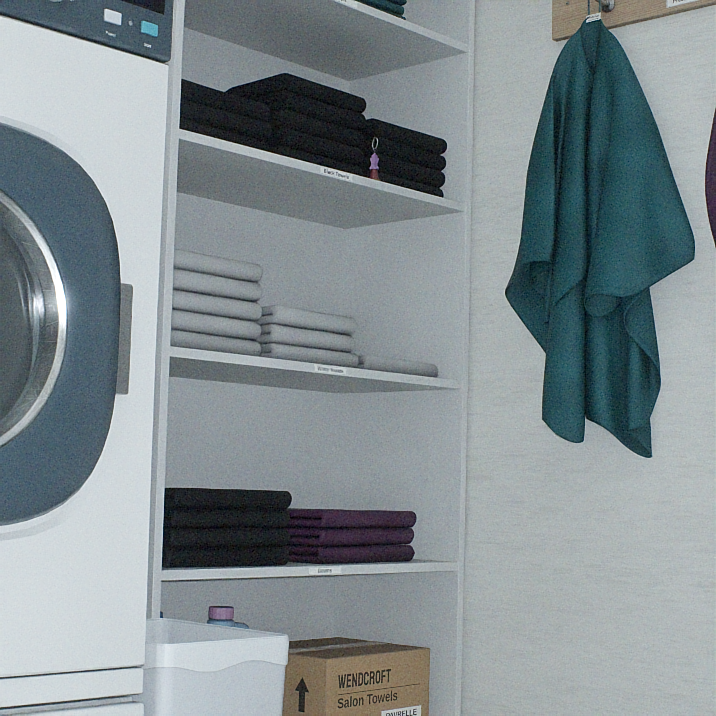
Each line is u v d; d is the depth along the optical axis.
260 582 3.007
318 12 2.802
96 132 1.785
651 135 2.644
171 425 2.849
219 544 2.506
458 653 2.918
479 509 2.960
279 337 2.643
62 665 1.713
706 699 2.558
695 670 2.579
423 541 3.002
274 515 2.611
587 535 2.769
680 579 2.618
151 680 1.883
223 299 2.547
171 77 2.430
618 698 2.687
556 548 2.817
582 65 2.774
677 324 2.669
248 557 2.551
